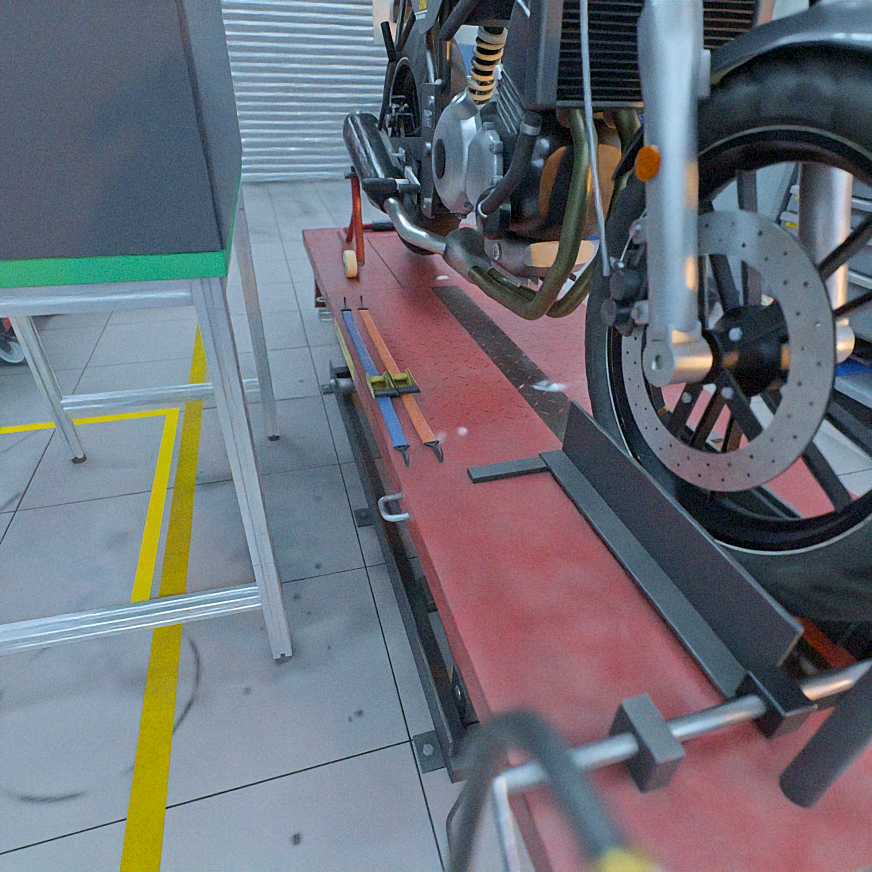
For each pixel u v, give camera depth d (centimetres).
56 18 51.8
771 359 57.2
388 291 160.7
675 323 56.5
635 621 66.6
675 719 52.1
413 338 133.6
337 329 144.0
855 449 188.5
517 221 91.4
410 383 111.7
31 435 182.8
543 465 90.2
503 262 102.5
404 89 169.7
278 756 100.5
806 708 51.9
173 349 239.3
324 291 163.8
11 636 94.7
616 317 68.1
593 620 66.5
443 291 161.8
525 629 65.2
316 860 87.6
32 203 59.4
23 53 52.6
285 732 104.1
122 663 115.1
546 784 12.8
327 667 115.5
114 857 87.2
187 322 263.9
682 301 56.0
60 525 148.3
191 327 259.2
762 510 69.9
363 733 104.4
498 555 75.0
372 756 101.0
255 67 519.4
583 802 11.9
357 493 162.5
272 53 517.6
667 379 57.8
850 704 43.3
